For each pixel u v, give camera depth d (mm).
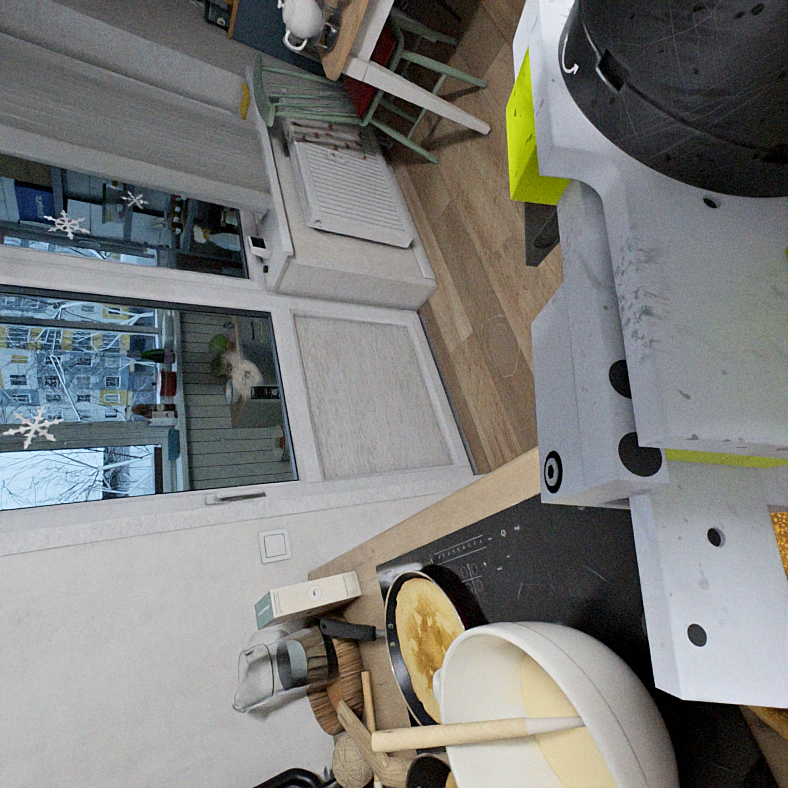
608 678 405
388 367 2084
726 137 65
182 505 1342
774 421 58
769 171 68
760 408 59
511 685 544
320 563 1269
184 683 995
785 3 52
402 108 2548
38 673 900
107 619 989
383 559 906
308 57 2490
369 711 895
